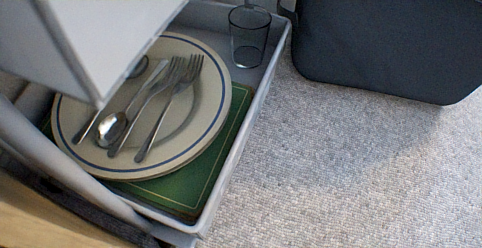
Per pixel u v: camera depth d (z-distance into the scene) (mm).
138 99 411
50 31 51
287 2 619
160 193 354
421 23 358
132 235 412
